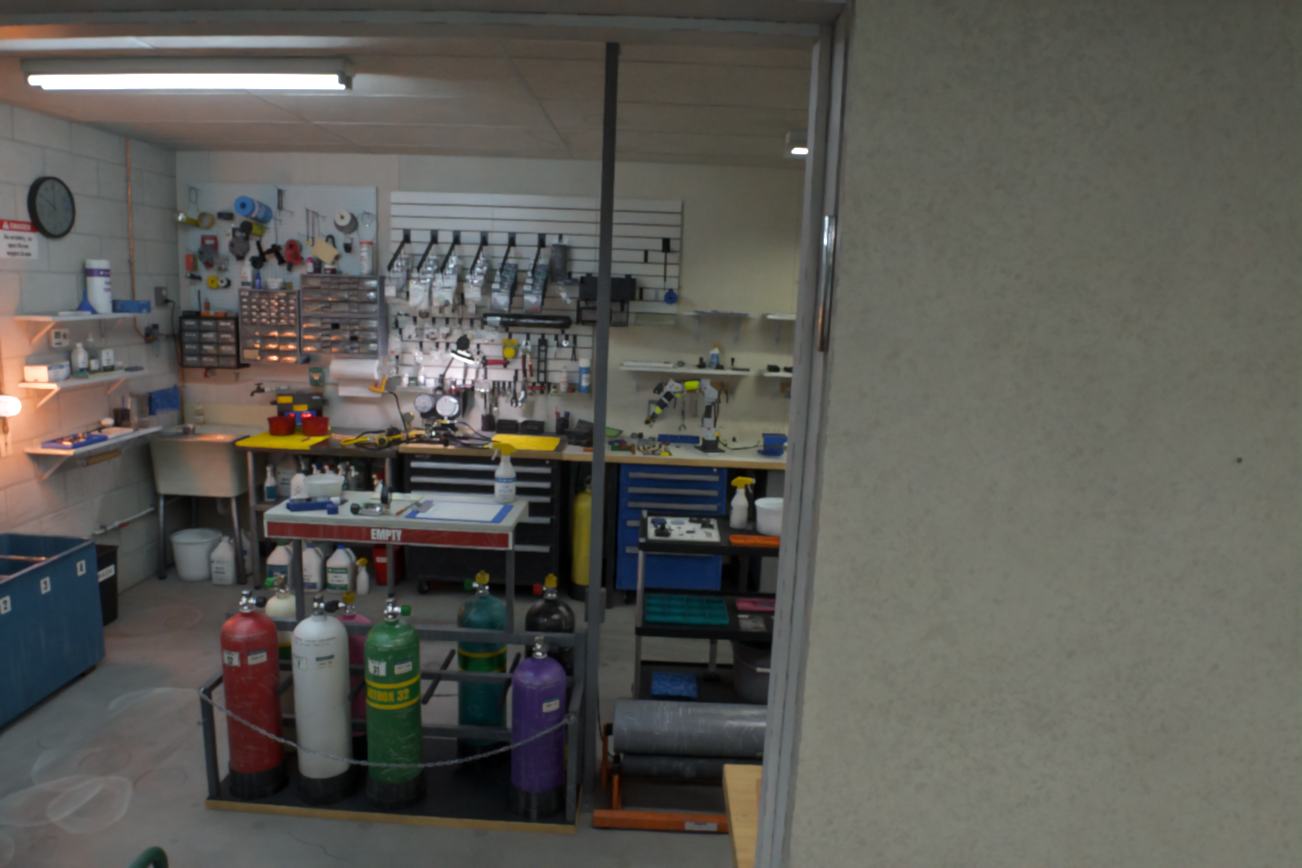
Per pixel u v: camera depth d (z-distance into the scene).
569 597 4.872
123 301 4.256
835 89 0.608
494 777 2.958
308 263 4.848
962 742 0.589
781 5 0.586
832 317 0.579
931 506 0.565
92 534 4.312
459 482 4.569
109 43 2.612
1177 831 0.574
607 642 4.265
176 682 3.592
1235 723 0.555
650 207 4.902
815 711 0.603
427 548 4.673
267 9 0.626
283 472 4.812
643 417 5.138
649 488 4.567
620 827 2.767
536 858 2.590
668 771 2.764
